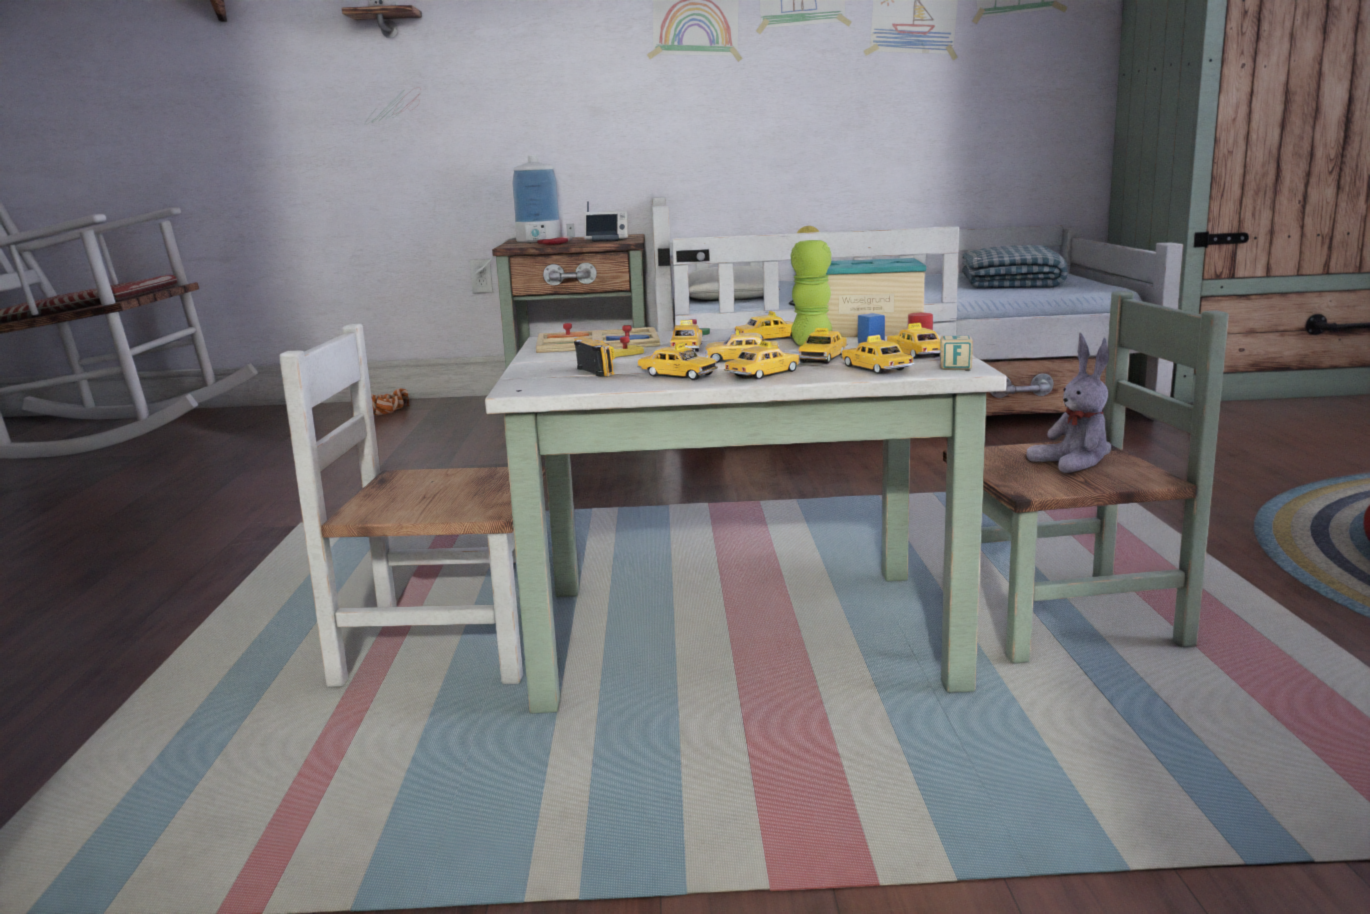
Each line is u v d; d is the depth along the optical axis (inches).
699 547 87.69
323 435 131.29
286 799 54.61
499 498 67.04
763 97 141.32
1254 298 126.45
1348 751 54.96
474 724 61.24
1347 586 74.98
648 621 73.99
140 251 144.48
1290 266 125.56
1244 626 69.49
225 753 59.26
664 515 95.99
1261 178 122.75
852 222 145.96
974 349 119.17
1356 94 120.56
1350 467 101.95
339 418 140.09
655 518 95.28
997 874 46.78
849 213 145.63
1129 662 65.30
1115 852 47.88
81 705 65.67
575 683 65.58
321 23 137.47
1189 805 51.05
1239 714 58.90
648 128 141.98
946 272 115.82
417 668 68.41
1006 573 79.73
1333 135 121.69
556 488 76.45
